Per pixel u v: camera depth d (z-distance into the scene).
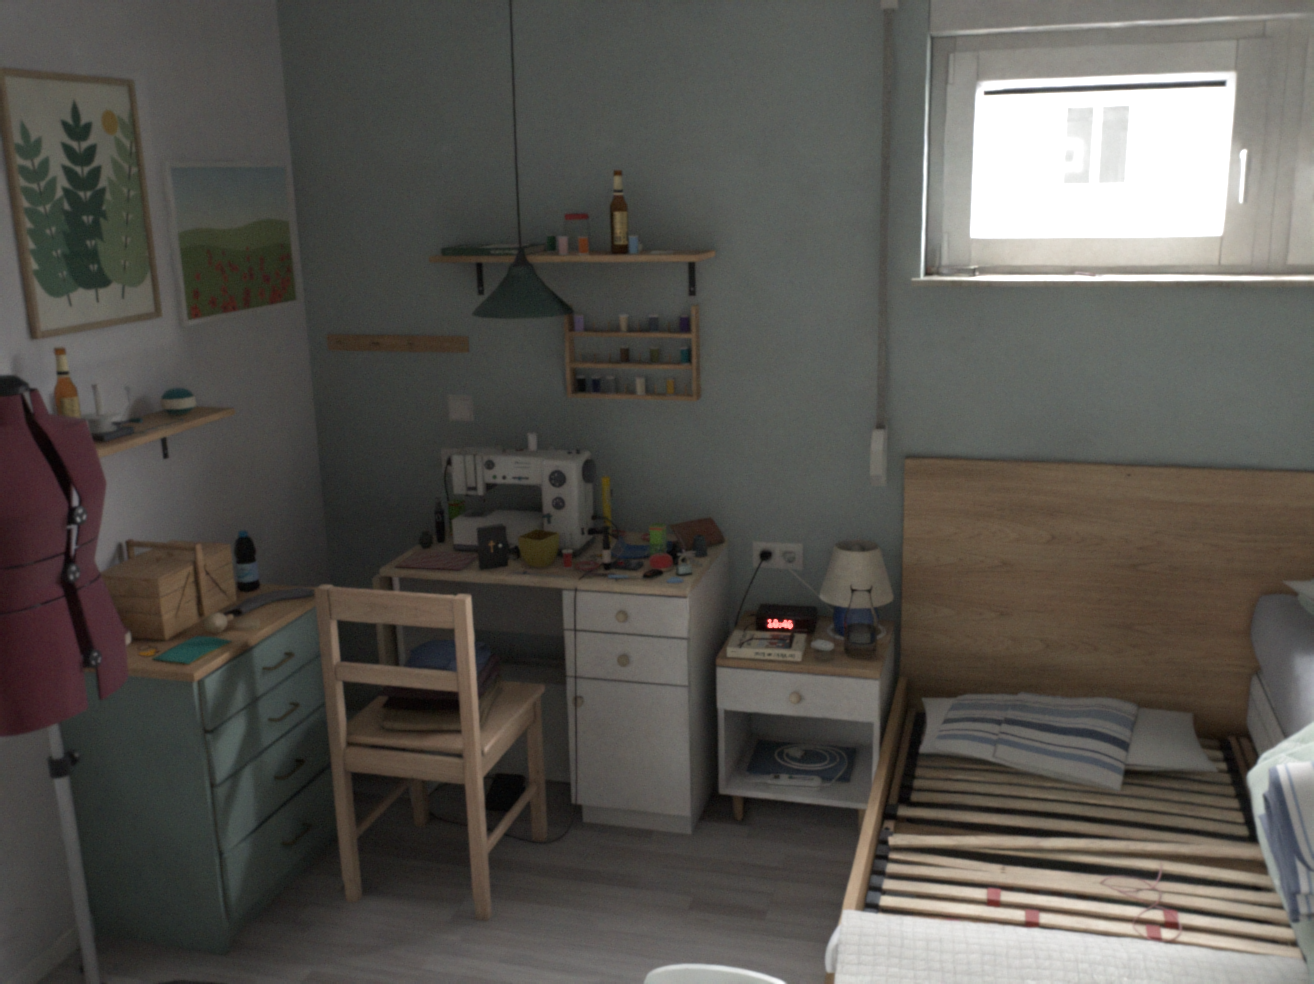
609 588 3.425
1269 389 3.334
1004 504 3.553
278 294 3.862
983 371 3.517
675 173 3.608
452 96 3.725
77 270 3.035
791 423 3.698
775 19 3.433
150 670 2.931
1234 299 3.303
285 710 3.269
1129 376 3.419
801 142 3.494
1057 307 3.424
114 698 2.990
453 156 3.770
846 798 3.544
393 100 3.776
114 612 2.678
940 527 3.617
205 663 2.959
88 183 3.058
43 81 2.903
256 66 3.714
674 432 3.800
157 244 3.325
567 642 3.500
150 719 2.977
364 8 3.730
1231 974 2.249
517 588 4.032
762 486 3.769
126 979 3.012
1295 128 3.301
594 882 3.374
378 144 3.823
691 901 3.276
